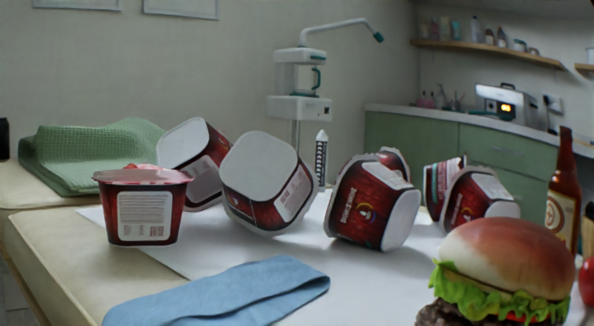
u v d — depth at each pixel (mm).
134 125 1207
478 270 225
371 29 1912
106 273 453
